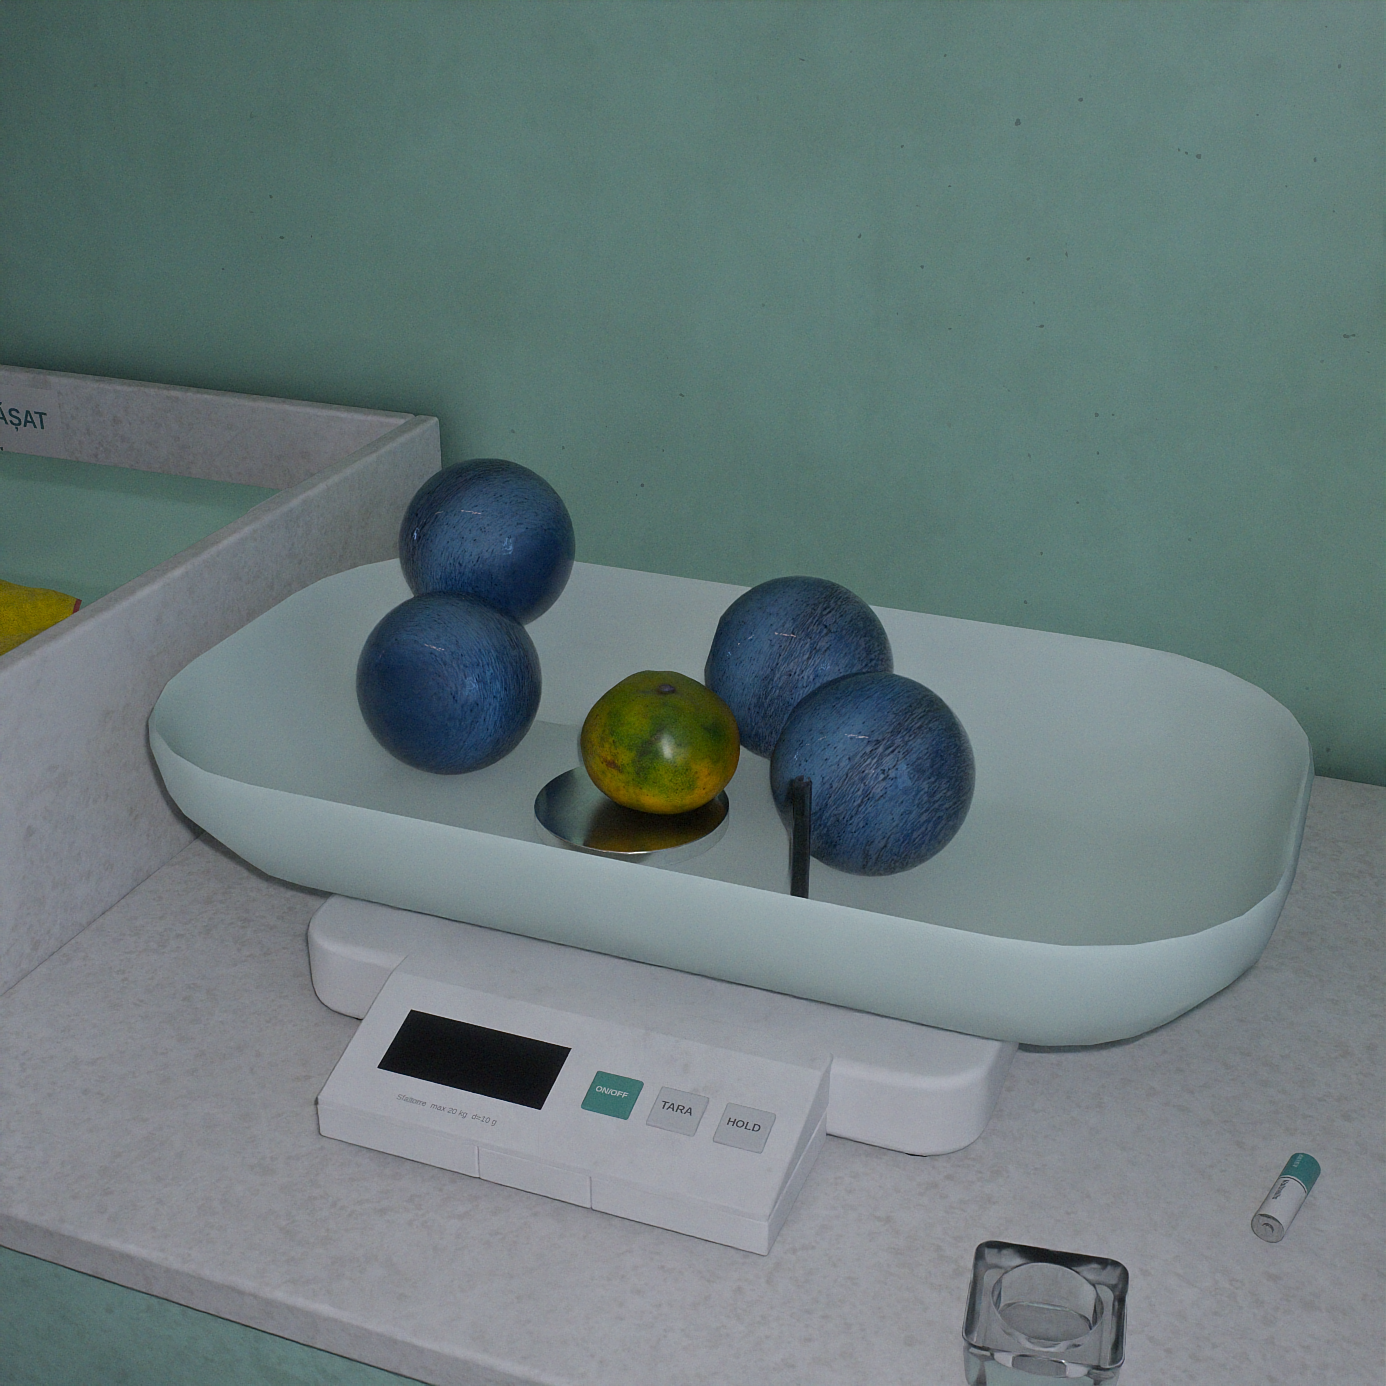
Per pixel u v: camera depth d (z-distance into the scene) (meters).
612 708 0.935
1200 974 0.755
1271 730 0.932
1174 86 1.038
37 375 1.376
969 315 1.133
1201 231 1.064
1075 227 1.089
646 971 0.872
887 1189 0.809
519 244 1.223
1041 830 0.958
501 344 1.258
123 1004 0.932
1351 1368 0.715
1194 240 1.067
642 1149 0.780
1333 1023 0.918
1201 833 0.935
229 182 1.284
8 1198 0.801
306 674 1.056
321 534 1.161
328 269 1.283
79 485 1.244
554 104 1.175
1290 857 0.799
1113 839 0.947
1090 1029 0.773
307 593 1.068
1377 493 1.087
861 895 0.902
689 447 1.237
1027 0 1.048
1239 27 1.013
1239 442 1.104
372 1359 0.745
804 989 0.815
